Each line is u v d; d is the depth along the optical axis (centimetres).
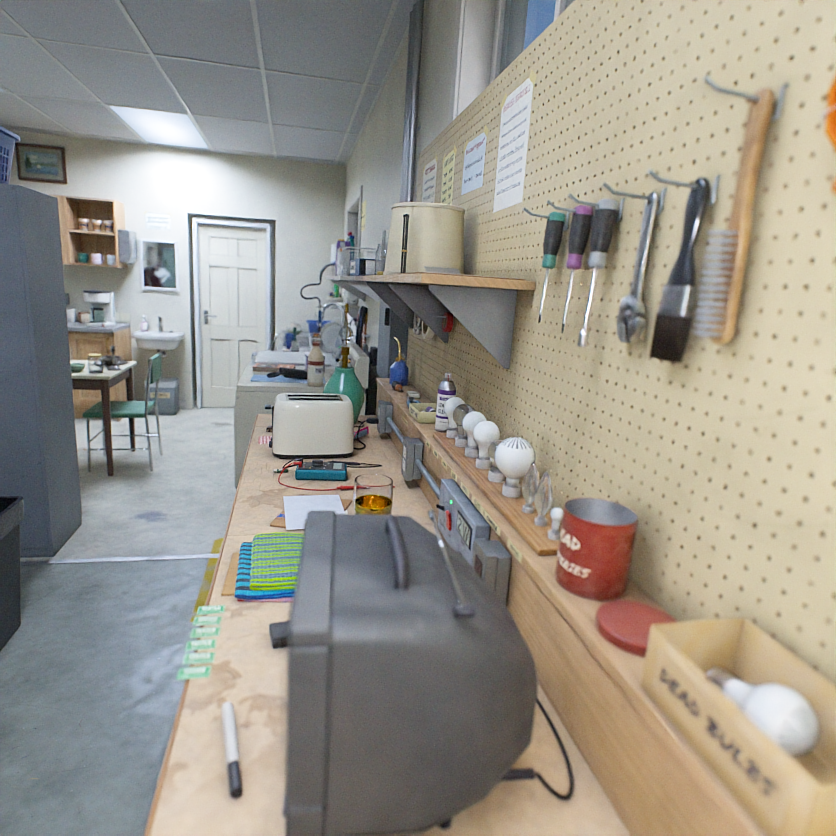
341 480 165.8
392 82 316.5
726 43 66.4
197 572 283.4
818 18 54.8
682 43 73.8
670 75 76.1
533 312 118.4
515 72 129.8
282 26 273.5
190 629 237.9
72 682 203.5
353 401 225.7
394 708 54.2
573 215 94.7
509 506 105.7
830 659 52.6
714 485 67.2
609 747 66.0
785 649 56.0
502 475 118.4
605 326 91.1
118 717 189.0
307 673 52.2
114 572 278.5
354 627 52.5
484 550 96.0
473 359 157.2
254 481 161.2
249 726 73.5
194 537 320.5
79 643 224.6
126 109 432.7
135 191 558.6
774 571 58.8
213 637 91.1
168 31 288.3
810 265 55.1
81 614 243.3
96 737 180.4
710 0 68.9
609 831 62.2
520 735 63.4
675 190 74.8
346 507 145.7
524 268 123.3
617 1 88.9
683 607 72.2
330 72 330.1
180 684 205.9
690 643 60.4
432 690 54.2
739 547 63.4
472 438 134.0
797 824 41.7
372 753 55.1
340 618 53.1
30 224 258.6
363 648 52.2
